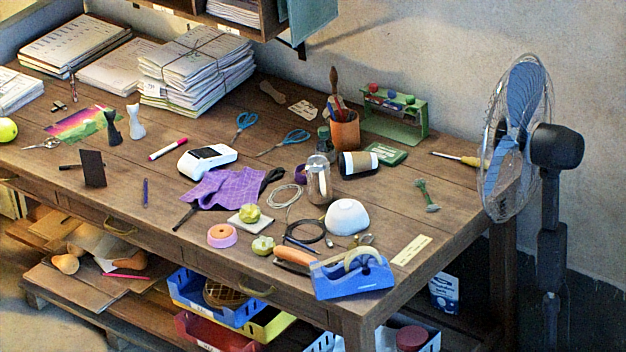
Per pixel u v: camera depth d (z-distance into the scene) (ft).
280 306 12.847
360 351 12.348
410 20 13.567
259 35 13.417
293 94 14.817
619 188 12.928
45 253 16.223
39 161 14.321
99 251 15.709
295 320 14.682
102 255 15.670
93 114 14.928
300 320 14.730
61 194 14.316
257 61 15.317
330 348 14.312
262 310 14.476
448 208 12.953
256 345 14.277
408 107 13.828
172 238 13.130
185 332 14.598
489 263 14.065
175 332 14.790
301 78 15.001
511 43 12.896
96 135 14.594
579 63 12.498
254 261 12.636
